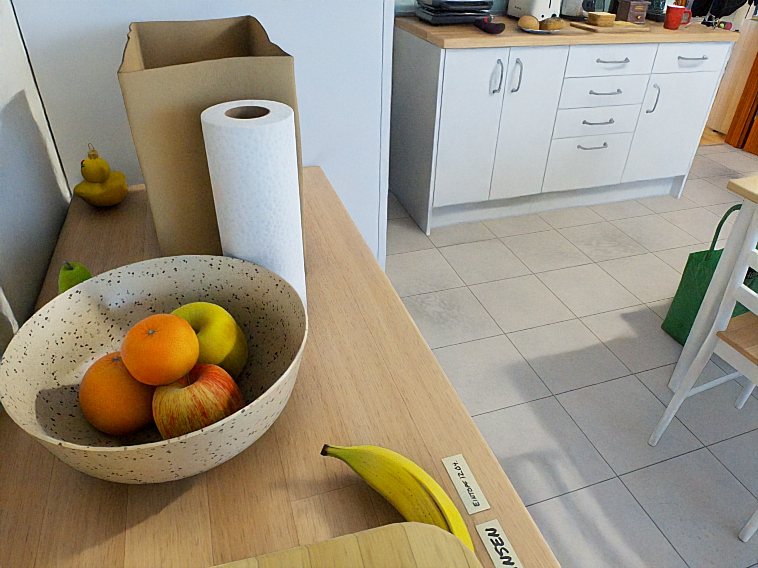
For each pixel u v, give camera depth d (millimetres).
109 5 778
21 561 373
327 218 820
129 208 832
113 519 404
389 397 517
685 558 1304
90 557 378
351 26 905
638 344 1984
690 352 1679
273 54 618
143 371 409
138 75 499
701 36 2481
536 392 1770
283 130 478
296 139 581
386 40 938
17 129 696
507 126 2438
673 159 2886
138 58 724
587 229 2725
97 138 872
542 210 2865
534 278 2337
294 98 558
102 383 426
